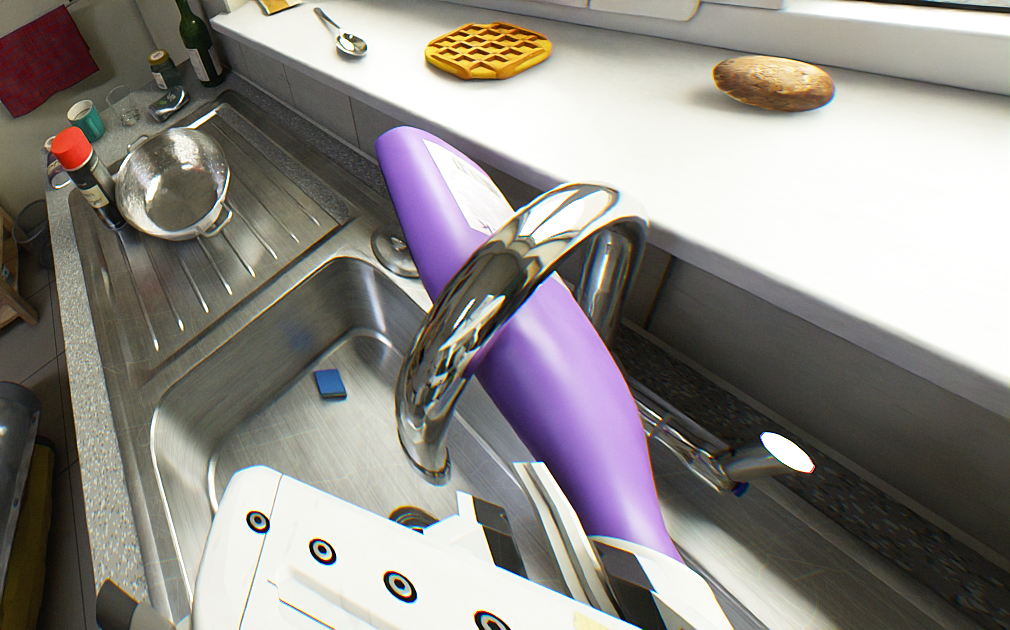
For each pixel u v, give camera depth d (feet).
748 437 0.903
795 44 0.955
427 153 0.908
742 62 0.927
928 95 0.814
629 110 1.034
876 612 0.706
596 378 0.534
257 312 1.552
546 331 0.570
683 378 1.009
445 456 0.635
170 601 1.040
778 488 0.834
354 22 1.919
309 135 2.233
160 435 1.398
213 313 1.634
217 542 0.375
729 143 0.884
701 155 0.887
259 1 2.532
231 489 0.438
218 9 2.746
